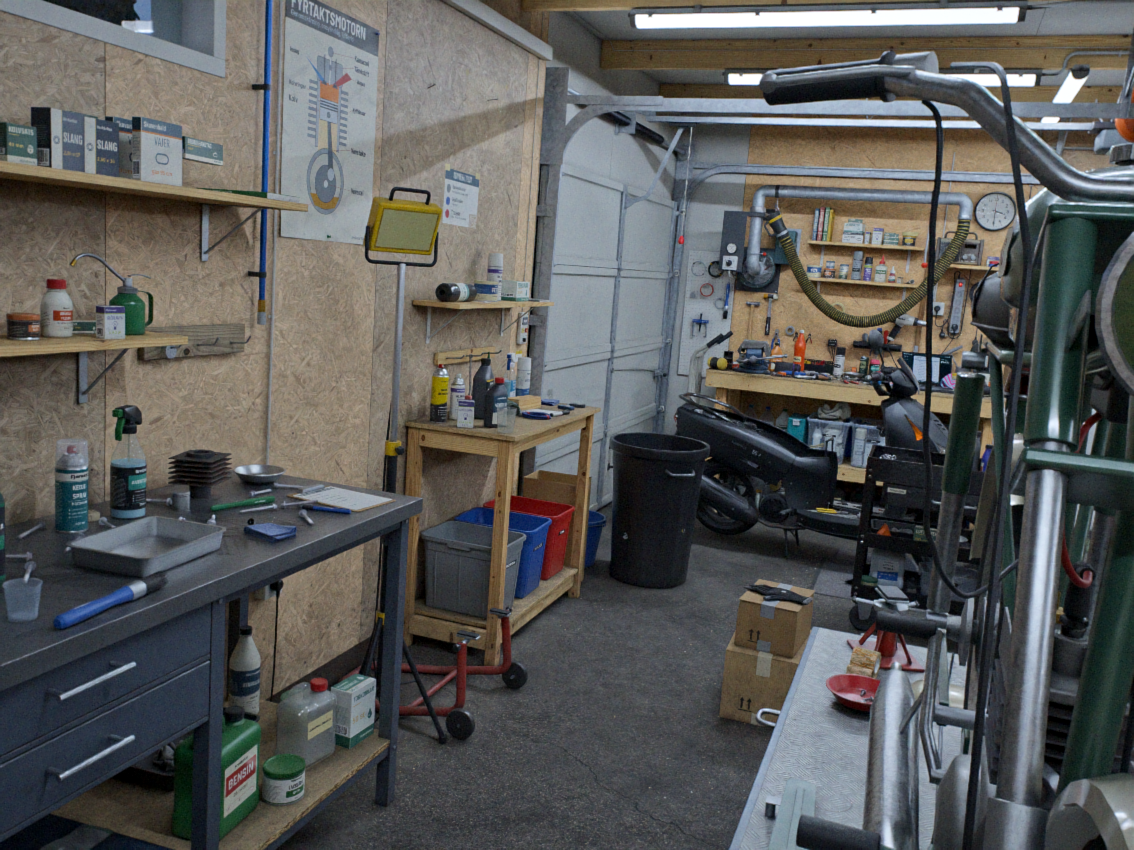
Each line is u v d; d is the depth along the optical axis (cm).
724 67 517.6
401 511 258.5
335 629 349.4
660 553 481.6
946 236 645.9
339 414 334.7
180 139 228.2
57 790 165.6
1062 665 91.2
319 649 341.3
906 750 134.5
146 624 176.2
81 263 227.5
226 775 222.2
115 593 174.3
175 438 262.9
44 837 207.4
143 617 175.3
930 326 86.8
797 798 153.2
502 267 416.8
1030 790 58.1
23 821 160.3
